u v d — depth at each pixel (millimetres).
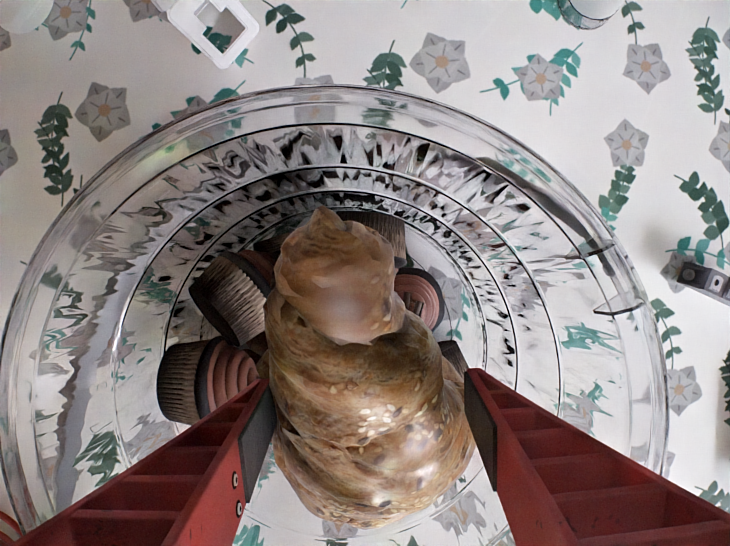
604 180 504
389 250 130
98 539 92
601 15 464
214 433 133
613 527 92
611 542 78
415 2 492
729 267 511
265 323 140
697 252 510
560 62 497
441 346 468
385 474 153
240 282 376
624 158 503
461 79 496
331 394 136
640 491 91
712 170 506
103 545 92
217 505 107
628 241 508
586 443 113
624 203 506
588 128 501
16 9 440
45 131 490
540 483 97
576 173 503
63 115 490
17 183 492
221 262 385
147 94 491
